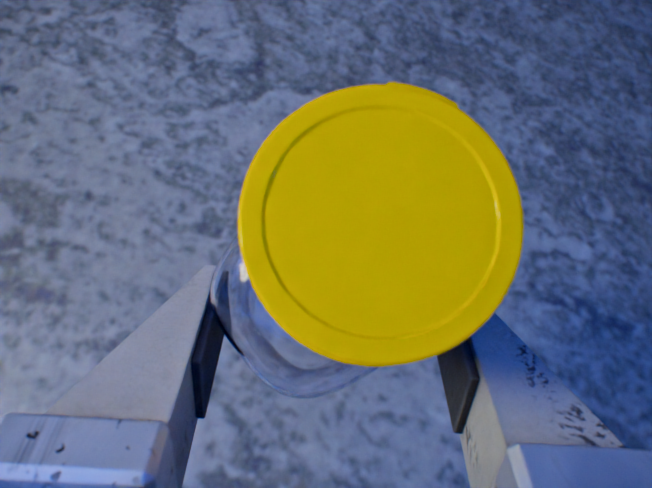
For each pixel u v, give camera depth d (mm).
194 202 363
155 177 367
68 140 371
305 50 416
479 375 113
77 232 348
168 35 410
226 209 363
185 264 347
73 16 408
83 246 345
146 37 407
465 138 87
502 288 83
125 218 354
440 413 328
